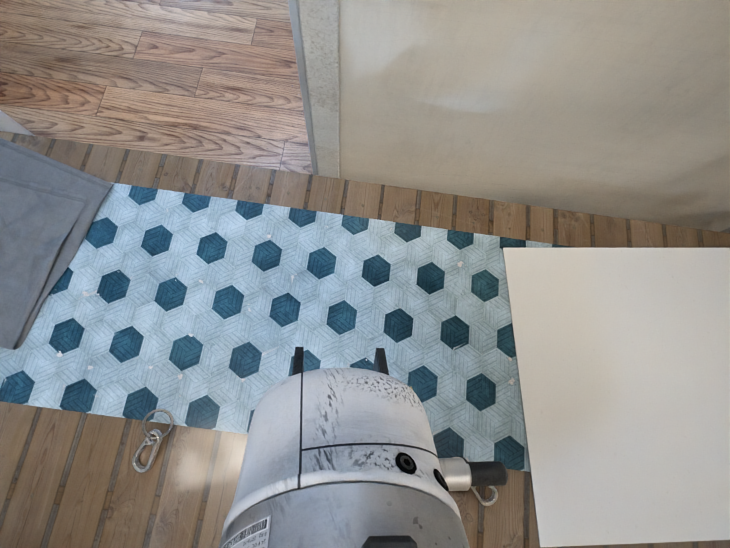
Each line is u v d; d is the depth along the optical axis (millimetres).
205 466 390
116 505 377
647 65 491
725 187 741
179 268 444
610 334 445
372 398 138
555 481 400
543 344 438
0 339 407
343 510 91
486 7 440
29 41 1360
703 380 436
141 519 375
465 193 893
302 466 114
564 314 449
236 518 102
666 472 407
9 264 432
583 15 436
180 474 387
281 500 97
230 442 397
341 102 631
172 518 376
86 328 421
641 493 400
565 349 438
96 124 1282
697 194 777
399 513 93
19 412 396
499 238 474
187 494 383
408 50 513
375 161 801
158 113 1305
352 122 680
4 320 415
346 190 482
